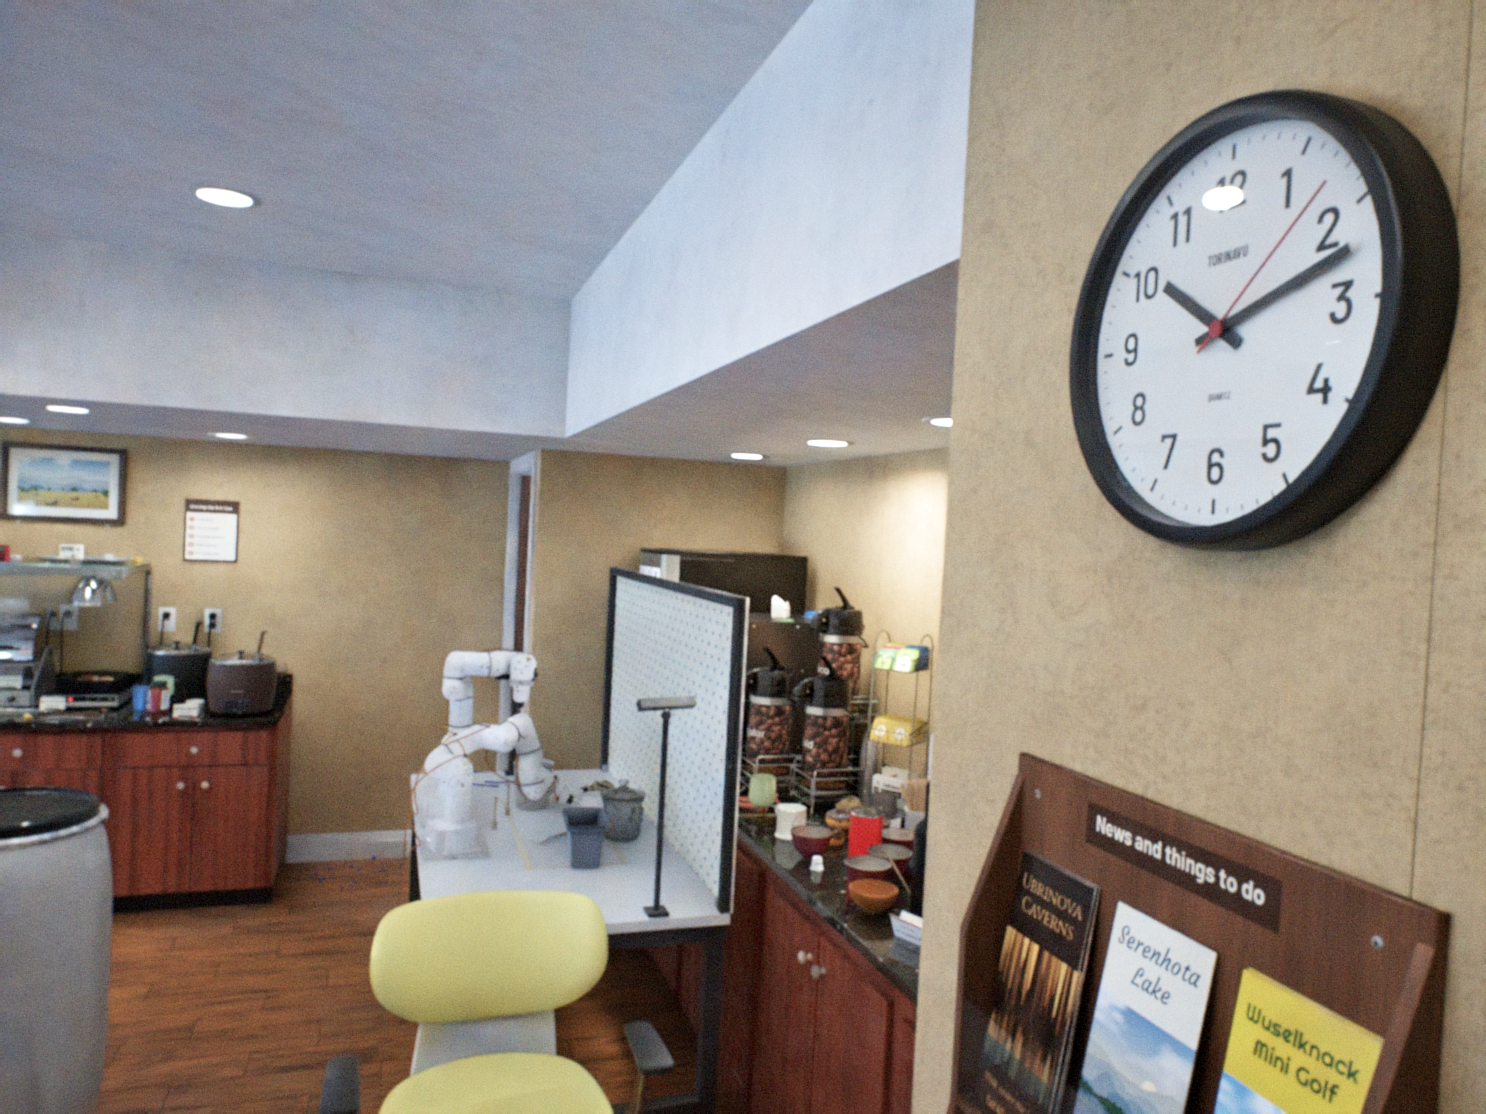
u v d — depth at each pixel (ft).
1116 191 2.863
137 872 14.459
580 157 7.495
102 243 10.735
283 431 13.755
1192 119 2.594
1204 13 2.569
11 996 8.406
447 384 11.904
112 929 14.082
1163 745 2.600
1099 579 2.864
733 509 15.386
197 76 6.423
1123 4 2.867
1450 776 1.895
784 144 5.451
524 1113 7.140
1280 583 2.277
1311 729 2.185
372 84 6.406
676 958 12.352
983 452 3.462
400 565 17.507
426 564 17.643
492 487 17.946
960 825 3.503
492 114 6.783
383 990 7.122
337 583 17.196
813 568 14.452
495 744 11.030
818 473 14.421
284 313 11.320
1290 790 2.229
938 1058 3.577
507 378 12.120
